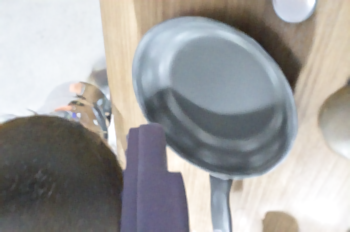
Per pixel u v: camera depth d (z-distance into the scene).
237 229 0.498
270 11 0.282
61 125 0.088
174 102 0.414
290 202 0.397
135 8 0.373
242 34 0.267
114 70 0.461
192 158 0.409
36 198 0.080
